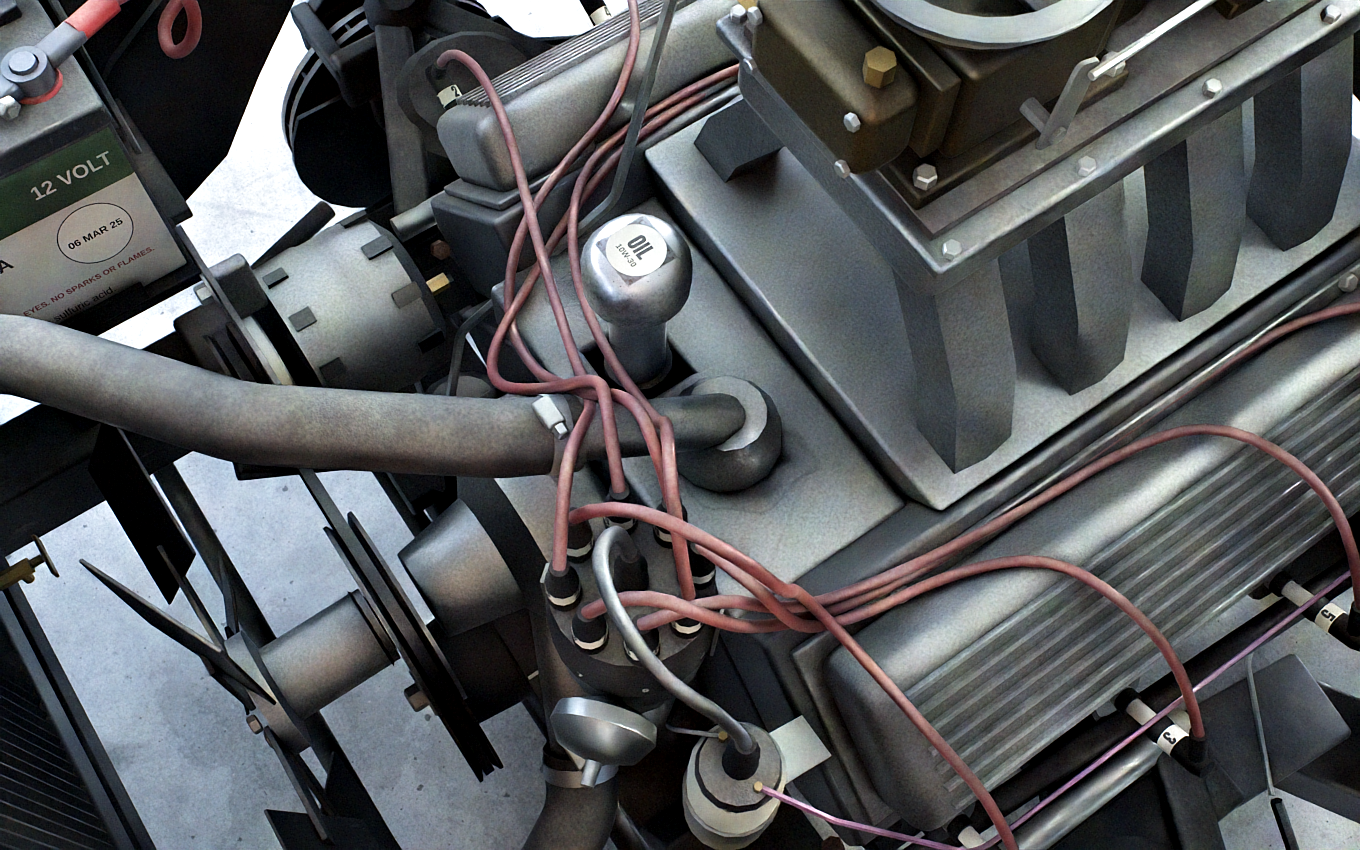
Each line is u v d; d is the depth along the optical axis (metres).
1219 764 1.110
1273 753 1.150
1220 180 0.869
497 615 0.929
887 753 0.820
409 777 1.797
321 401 0.773
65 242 0.938
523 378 1.032
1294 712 1.189
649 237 0.816
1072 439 0.897
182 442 0.773
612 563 0.753
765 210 0.968
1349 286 0.949
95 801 1.016
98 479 0.957
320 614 0.908
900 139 0.689
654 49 0.813
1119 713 1.038
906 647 0.815
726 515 0.897
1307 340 0.921
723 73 1.015
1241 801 1.098
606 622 0.718
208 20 1.100
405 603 0.859
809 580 0.874
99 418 0.780
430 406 0.785
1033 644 0.840
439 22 1.352
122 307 1.012
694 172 0.980
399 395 0.790
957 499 0.877
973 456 0.881
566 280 0.970
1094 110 0.755
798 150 0.802
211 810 1.775
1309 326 0.935
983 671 0.821
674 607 0.653
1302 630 1.899
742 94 0.828
